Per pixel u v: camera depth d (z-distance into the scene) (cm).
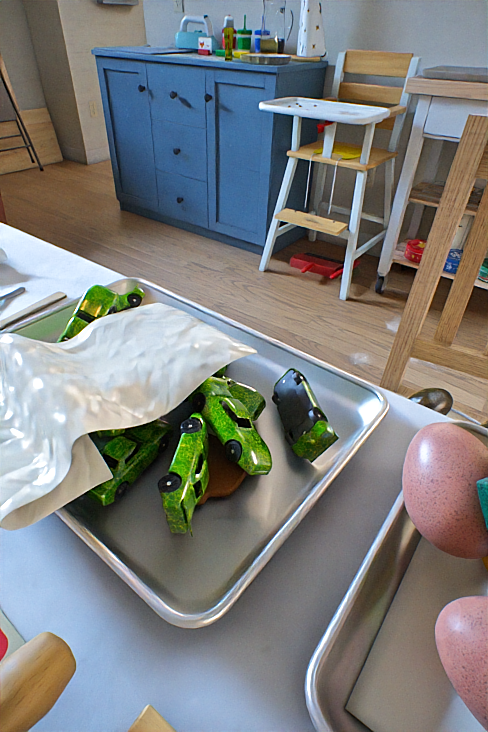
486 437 32.7
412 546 27.8
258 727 20.7
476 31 172.3
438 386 157.7
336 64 207.7
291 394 35.6
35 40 341.5
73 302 46.0
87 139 367.5
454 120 154.5
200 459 31.4
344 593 25.6
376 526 29.0
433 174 196.3
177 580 25.9
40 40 338.2
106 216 282.5
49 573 26.2
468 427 33.1
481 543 23.3
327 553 27.5
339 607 22.8
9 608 24.6
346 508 30.0
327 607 25.0
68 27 321.7
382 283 203.5
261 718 21.0
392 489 31.3
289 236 248.0
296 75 194.3
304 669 22.6
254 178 215.7
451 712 21.0
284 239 244.9
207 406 31.4
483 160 62.7
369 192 228.2
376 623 24.2
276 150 205.0
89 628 23.9
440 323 77.3
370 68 189.1
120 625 24.0
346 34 199.2
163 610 22.3
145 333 36.4
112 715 21.0
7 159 348.4
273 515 29.4
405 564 26.9
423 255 71.8
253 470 28.9
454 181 64.9
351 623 23.3
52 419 26.7
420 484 24.7
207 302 200.4
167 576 26.1
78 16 324.1
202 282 215.2
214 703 21.4
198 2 233.4
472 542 23.3
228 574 26.2
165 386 32.0
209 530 28.5
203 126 217.7
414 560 26.8
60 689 19.4
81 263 58.4
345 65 194.4
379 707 21.0
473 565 26.6
